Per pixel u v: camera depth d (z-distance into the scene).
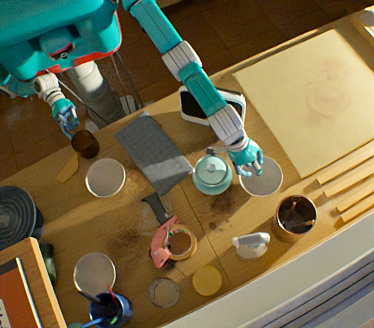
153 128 1.206
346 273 0.669
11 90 1.324
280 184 1.021
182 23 2.486
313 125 1.127
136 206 1.116
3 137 2.326
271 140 1.140
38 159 2.223
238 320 0.756
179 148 1.170
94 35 1.109
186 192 1.112
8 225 1.029
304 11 2.404
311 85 1.182
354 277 0.663
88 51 1.193
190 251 0.987
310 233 1.017
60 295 1.040
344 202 1.030
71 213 1.134
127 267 1.049
